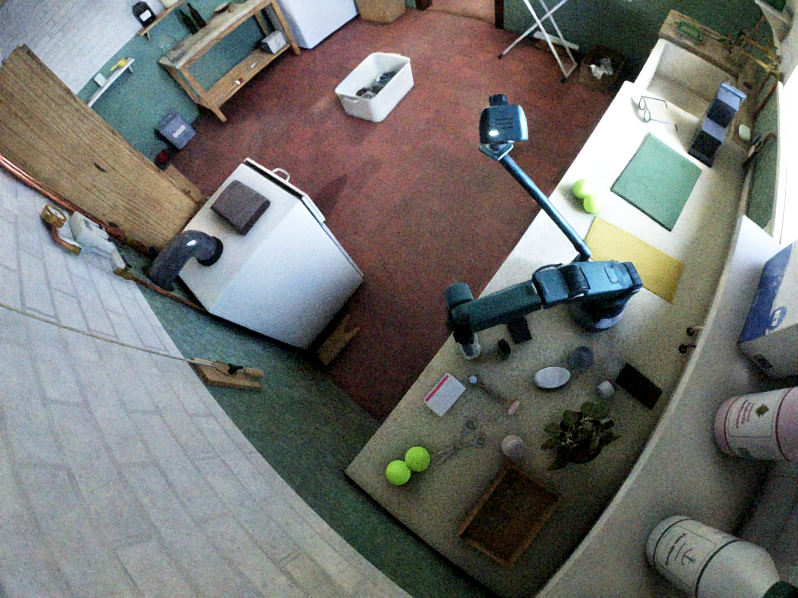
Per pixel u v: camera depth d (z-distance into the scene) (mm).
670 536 286
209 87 2963
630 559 323
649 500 345
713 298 783
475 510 710
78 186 858
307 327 1777
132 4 1787
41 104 597
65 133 723
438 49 2671
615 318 798
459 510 761
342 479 817
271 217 1222
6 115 507
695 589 196
